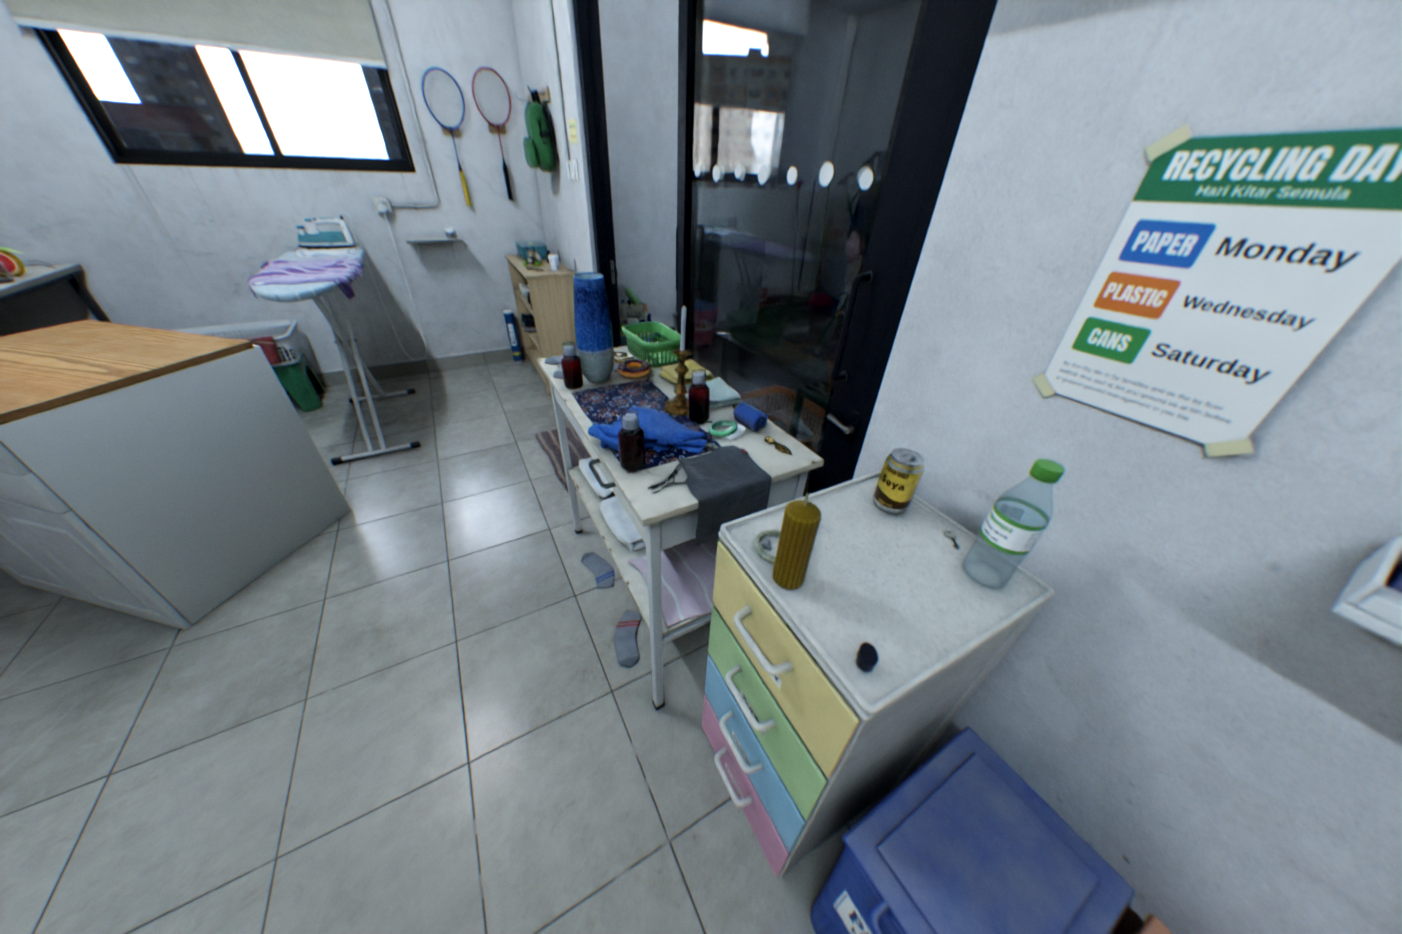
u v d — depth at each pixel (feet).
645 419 3.245
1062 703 2.386
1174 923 2.173
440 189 8.916
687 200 4.688
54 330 4.873
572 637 4.727
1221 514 1.672
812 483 3.982
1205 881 2.015
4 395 3.575
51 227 6.855
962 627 1.985
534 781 3.612
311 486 5.693
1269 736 1.710
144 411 4.080
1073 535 2.133
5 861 3.101
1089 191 1.770
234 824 3.315
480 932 2.894
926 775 2.372
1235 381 1.544
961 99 2.154
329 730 3.880
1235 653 1.735
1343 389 1.369
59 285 7.183
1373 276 1.265
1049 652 2.378
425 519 6.199
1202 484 1.697
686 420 3.641
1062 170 1.827
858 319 3.068
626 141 10.096
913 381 2.691
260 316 8.570
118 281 7.466
